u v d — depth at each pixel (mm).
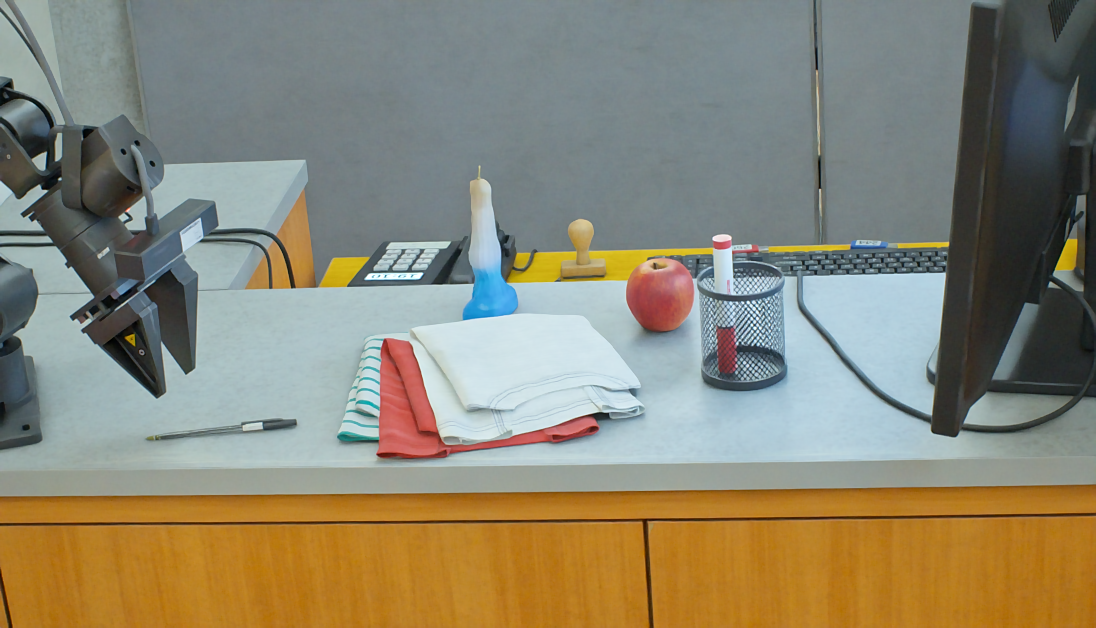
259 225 2511
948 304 1742
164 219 1944
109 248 1949
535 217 3835
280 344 2197
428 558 1983
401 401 2028
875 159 3716
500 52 3717
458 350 2066
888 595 1943
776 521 1925
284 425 2018
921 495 1895
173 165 2729
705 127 3729
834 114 3691
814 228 3781
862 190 3742
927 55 3629
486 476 1927
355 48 3745
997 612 1937
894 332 2110
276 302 2298
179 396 2102
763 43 3655
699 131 3733
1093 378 1905
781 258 2637
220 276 2377
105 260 1948
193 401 2089
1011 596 1928
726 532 1935
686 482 1906
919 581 1933
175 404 2086
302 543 1993
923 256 2611
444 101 3765
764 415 1969
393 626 2019
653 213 3805
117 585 2037
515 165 3799
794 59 3660
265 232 2482
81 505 2002
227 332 2235
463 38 3714
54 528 2019
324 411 2047
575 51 3700
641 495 1928
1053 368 1981
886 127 3690
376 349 2113
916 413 1939
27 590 2052
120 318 1939
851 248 2689
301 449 1978
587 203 3812
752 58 3668
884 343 2089
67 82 3875
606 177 3788
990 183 1701
